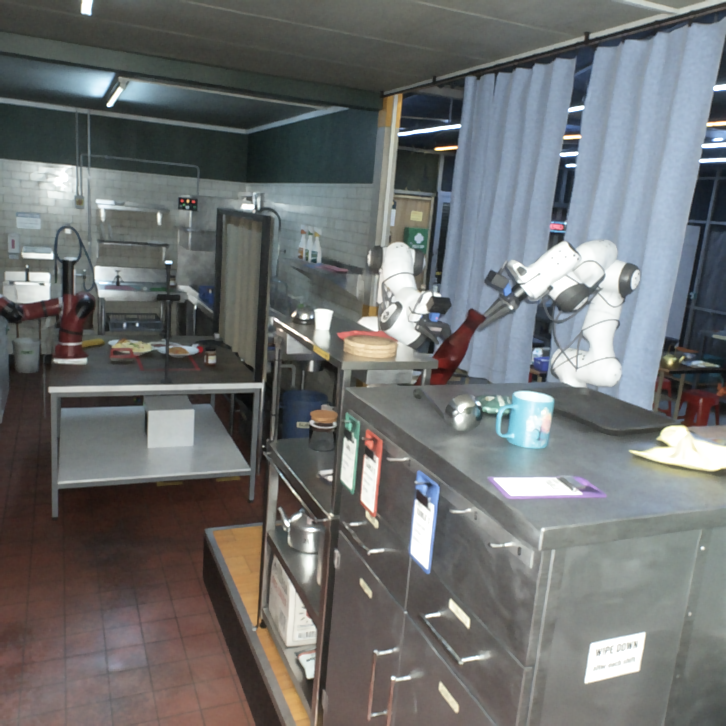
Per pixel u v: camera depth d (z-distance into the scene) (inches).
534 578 43.44
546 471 51.61
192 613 123.45
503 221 124.25
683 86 88.07
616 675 47.95
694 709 52.29
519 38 110.23
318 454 94.34
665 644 49.27
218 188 294.27
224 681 106.97
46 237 273.23
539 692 45.31
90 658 109.75
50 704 99.61
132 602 125.29
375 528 65.30
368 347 74.02
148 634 116.71
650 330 93.34
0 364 203.93
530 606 43.84
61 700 100.52
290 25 114.13
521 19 99.86
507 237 123.45
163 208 287.36
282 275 251.73
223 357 185.97
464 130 131.77
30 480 172.49
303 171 229.00
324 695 77.93
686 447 57.41
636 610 47.26
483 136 128.39
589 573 44.68
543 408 55.68
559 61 110.15
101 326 264.07
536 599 43.39
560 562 43.38
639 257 95.15
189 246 268.53
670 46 90.81
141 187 282.44
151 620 120.53
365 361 72.58
